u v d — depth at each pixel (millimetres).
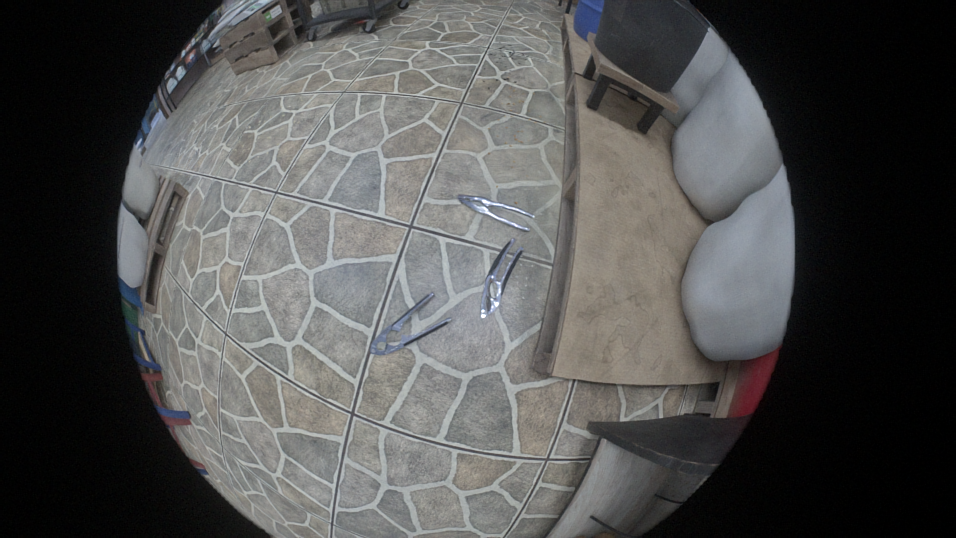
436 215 609
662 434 285
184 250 569
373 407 466
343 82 800
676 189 516
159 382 341
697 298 338
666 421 381
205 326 491
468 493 395
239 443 377
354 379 485
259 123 750
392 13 1078
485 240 591
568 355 393
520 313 538
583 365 386
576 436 440
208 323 495
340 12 844
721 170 333
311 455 408
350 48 909
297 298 538
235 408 420
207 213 617
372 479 400
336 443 428
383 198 624
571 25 847
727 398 305
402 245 585
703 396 416
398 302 543
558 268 556
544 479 403
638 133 575
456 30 950
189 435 298
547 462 420
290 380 472
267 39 754
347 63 854
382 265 569
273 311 524
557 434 445
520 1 1223
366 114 727
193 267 550
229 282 542
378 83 786
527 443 441
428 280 560
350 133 700
